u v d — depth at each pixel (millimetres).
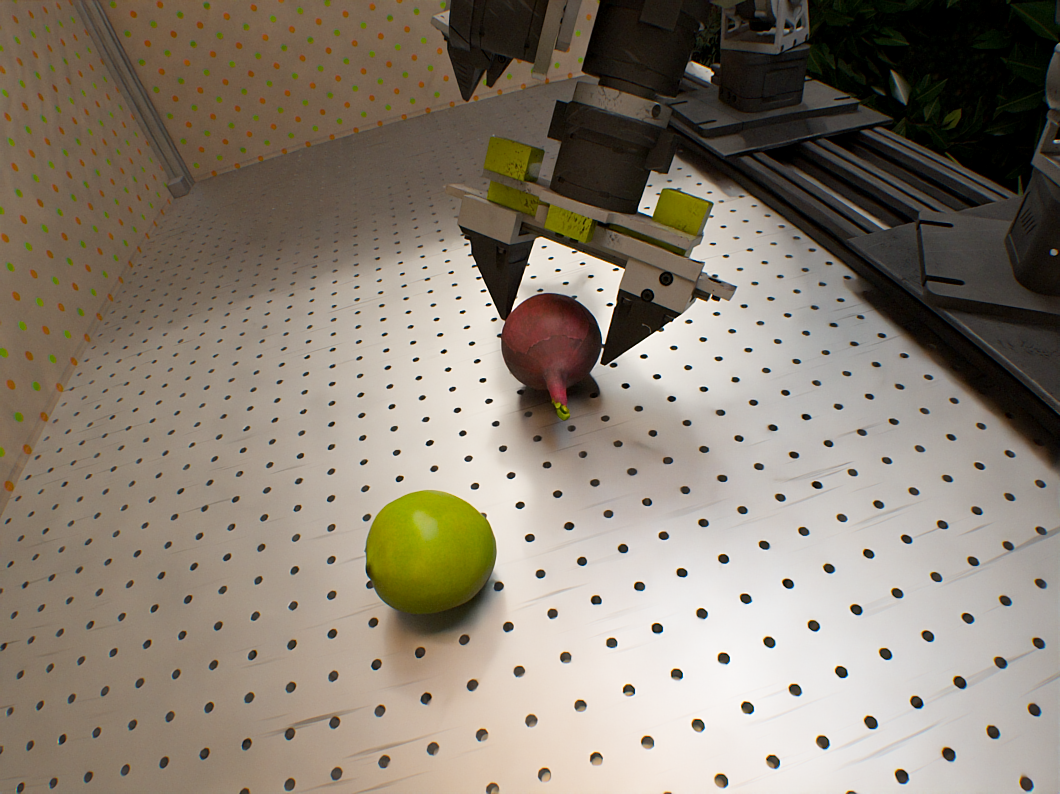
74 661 315
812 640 259
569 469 359
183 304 620
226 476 408
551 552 319
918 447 325
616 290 488
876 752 219
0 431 445
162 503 400
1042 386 293
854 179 517
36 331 520
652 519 323
